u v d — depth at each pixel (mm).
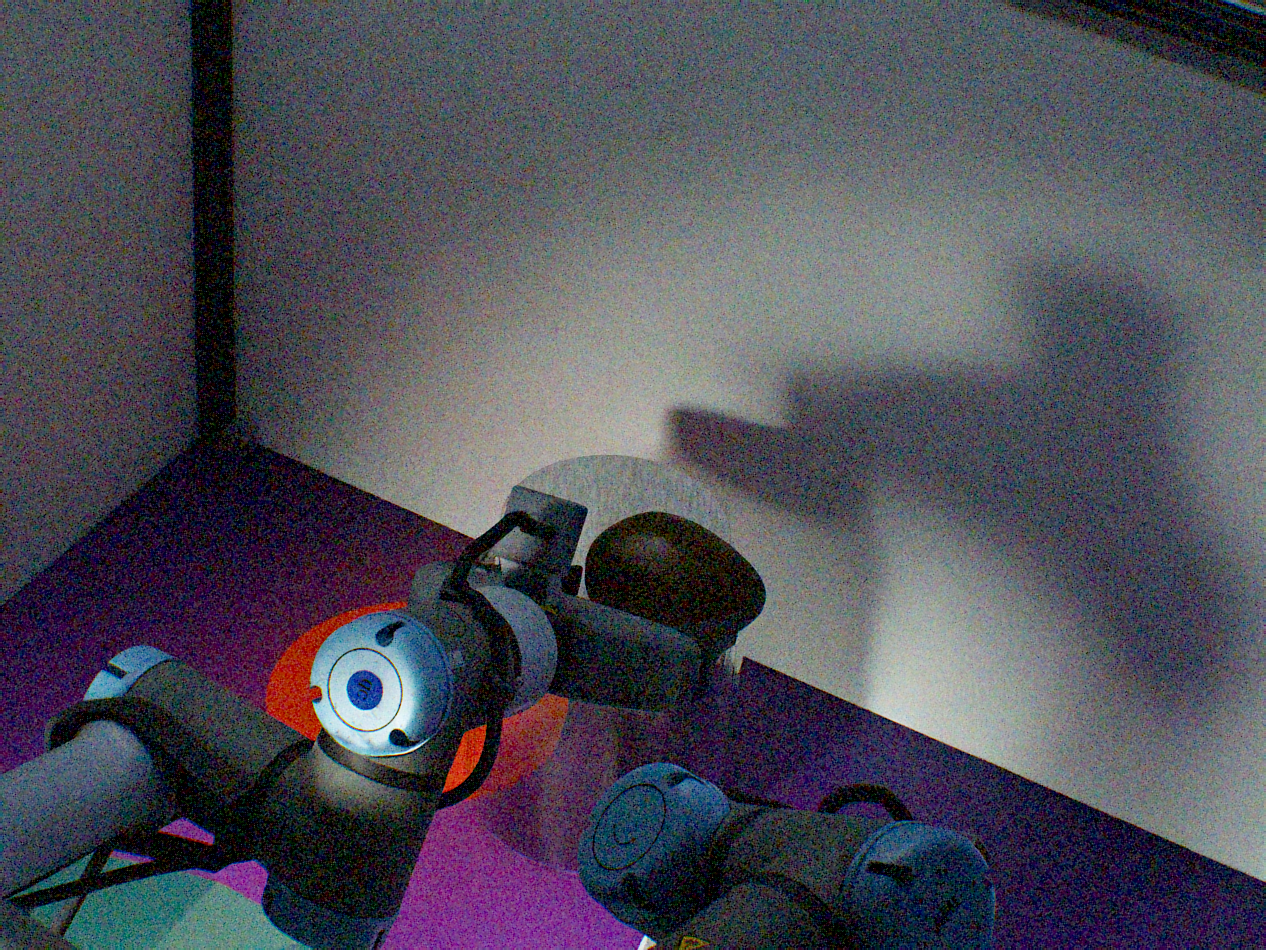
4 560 2112
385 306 2143
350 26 2029
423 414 2178
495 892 1954
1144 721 1983
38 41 1929
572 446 2120
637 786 1252
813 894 1162
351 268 2141
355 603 2156
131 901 1927
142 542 2192
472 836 1991
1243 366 1807
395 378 2174
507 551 1554
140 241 2118
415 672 1413
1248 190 1744
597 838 1252
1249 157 1733
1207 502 1870
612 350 2056
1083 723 2011
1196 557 1895
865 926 1156
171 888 1938
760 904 1156
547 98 1975
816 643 2097
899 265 1899
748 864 1207
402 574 2183
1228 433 1836
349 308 2162
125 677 1518
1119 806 2031
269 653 2111
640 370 2052
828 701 2109
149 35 2036
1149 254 1801
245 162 2142
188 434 2270
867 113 1853
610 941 1928
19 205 1977
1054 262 1839
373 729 1423
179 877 1946
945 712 2068
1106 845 2018
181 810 1495
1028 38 1768
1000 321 1881
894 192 1873
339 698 1429
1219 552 1884
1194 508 1877
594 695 1567
